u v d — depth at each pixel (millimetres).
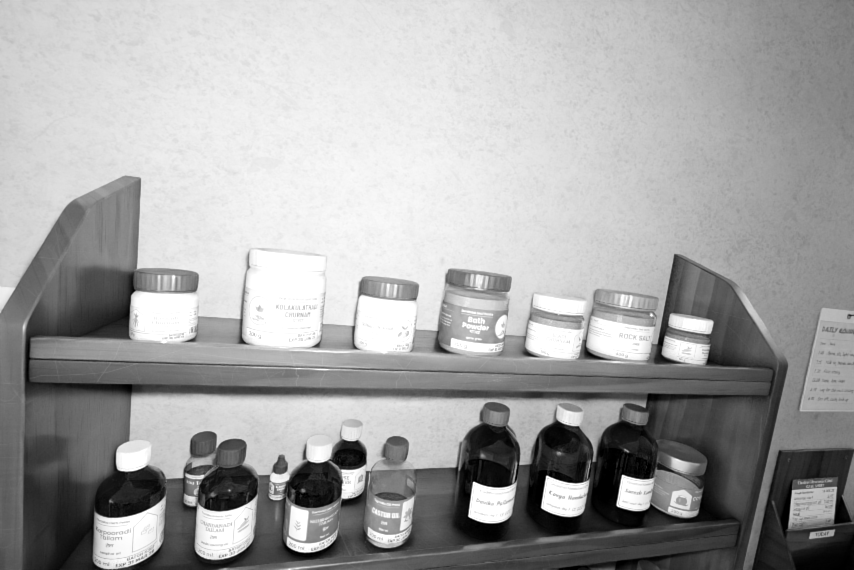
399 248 586
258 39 502
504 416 500
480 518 490
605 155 656
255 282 411
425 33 554
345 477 530
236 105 505
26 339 315
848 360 879
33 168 460
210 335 444
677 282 706
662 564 684
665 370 495
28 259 470
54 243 355
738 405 588
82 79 461
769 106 732
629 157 668
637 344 539
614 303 547
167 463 541
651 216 696
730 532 567
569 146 636
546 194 637
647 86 659
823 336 848
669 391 502
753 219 759
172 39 478
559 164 636
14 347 312
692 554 635
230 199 518
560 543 488
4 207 458
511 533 516
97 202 397
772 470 870
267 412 567
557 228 650
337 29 524
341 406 594
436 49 561
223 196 515
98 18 457
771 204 766
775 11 707
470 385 426
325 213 551
